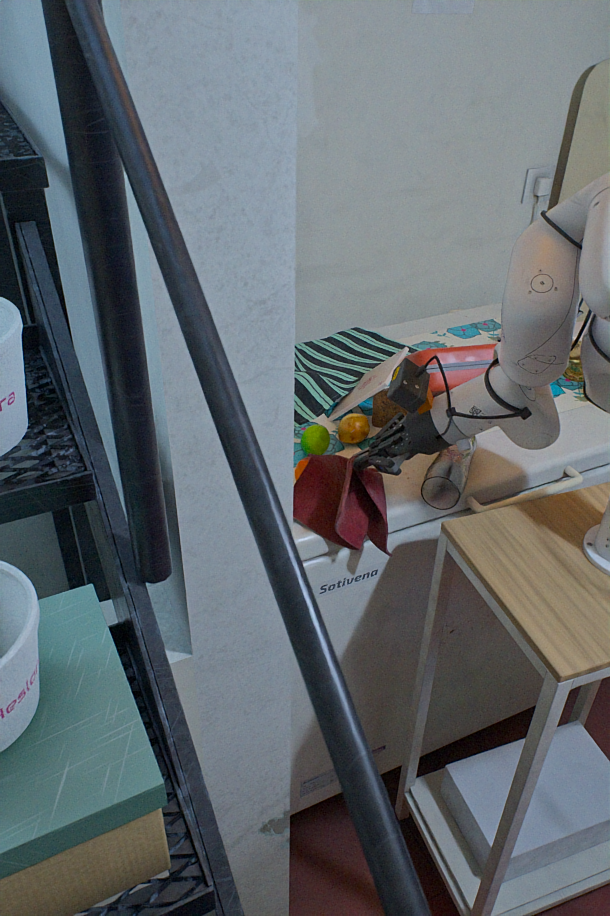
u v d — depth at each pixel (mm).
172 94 504
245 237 583
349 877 1605
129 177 350
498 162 1794
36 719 512
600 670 986
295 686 1403
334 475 1232
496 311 1881
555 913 1557
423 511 1277
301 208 1637
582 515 1211
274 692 932
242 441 309
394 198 1724
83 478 621
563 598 1063
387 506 1256
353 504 1207
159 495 593
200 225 562
